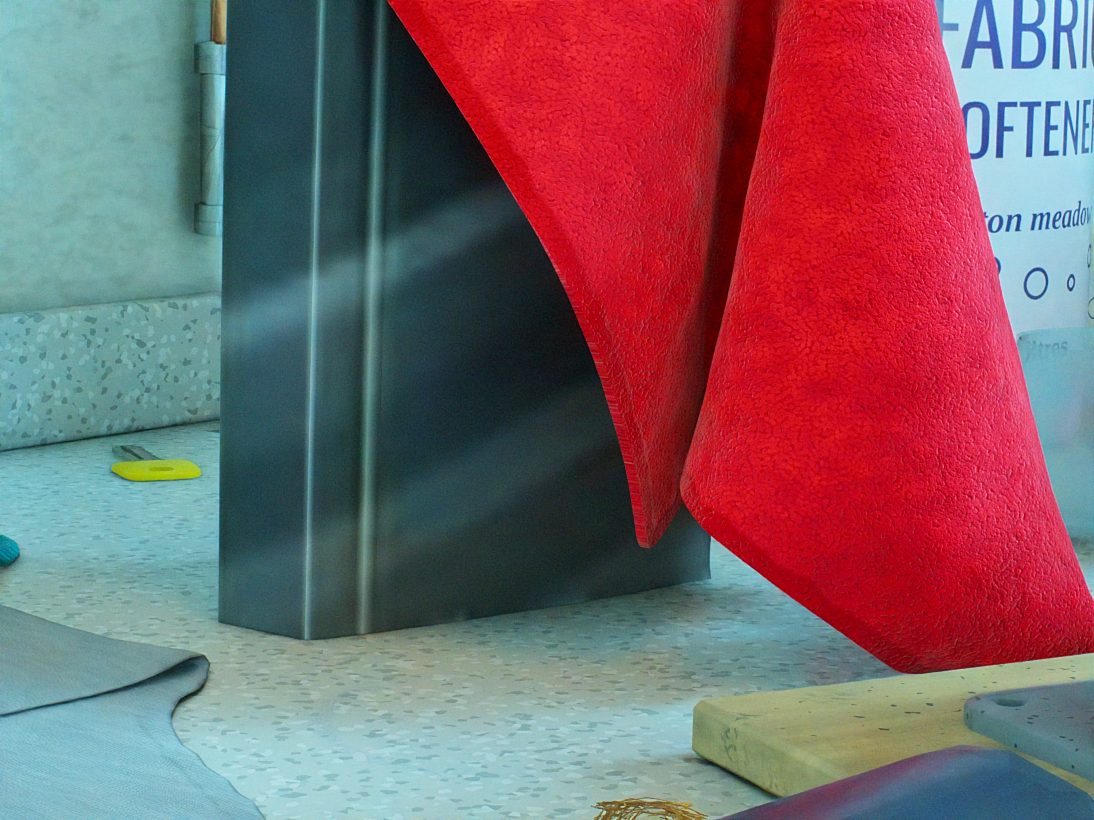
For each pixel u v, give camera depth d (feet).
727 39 1.811
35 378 2.616
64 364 2.641
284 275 1.835
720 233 1.929
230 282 1.864
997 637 1.767
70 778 1.513
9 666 1.735
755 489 1.736
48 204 2.652
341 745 1.617
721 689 1.759
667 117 1.749
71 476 2.481
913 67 1.749
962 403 1.746
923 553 1.736
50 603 1.973
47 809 1.449
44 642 1.791
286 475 1.861
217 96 2.725
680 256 1.783
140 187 2.739
